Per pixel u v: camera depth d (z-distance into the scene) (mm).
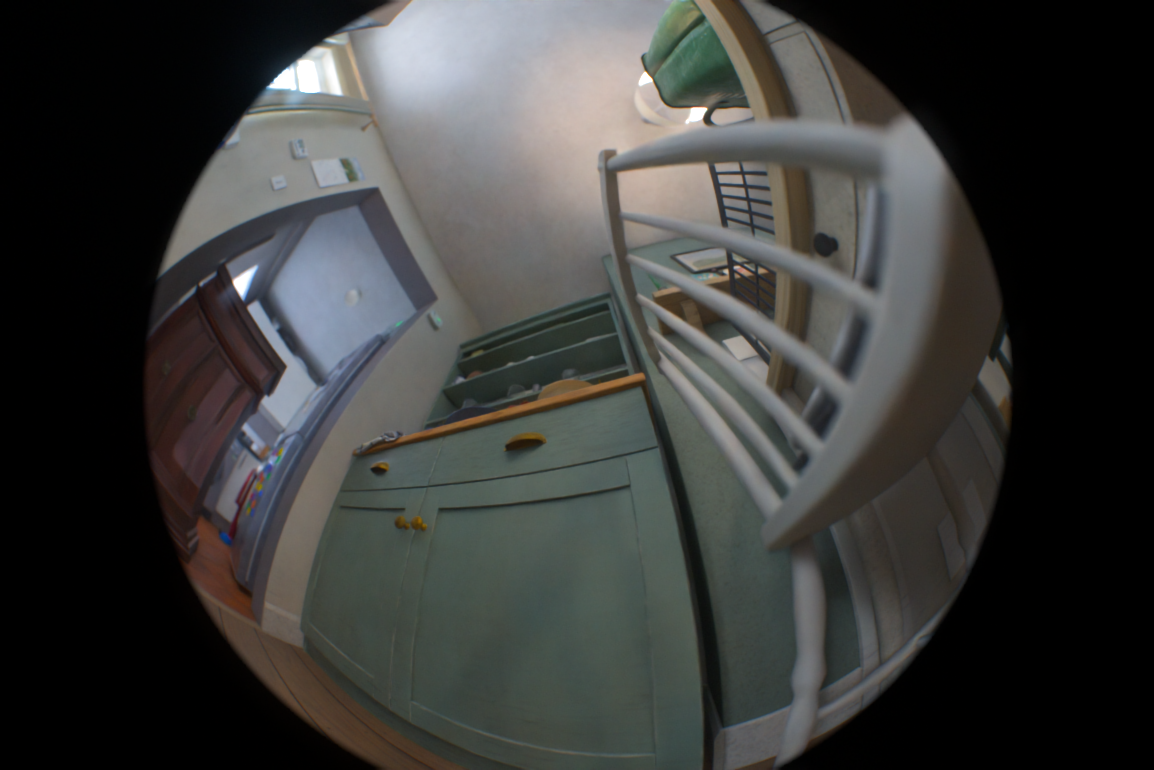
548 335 1545
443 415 1412
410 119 971
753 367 616
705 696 260
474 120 1097
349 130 676
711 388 304
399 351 1237
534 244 1791
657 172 1417
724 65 132
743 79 122
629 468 445
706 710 207
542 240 1773
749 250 141
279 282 1568
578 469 479
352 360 1231
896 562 145
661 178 1446
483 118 1096
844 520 272
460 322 1914
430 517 490
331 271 1679
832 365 155
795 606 144
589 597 307
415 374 1330
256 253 856
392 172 1188
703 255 1317
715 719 140
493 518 460
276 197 395
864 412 72
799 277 111
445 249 1753
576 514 420
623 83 939
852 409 81
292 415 1810
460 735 114
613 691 184
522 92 982
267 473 623
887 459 86
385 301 1982
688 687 157
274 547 350
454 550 423
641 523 365
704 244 1482
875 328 58
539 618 297
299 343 2135
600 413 565
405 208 1365
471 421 673
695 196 1513
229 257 541
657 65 243
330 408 1021
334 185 725
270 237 918
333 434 750
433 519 484
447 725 129
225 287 336
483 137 1203
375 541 479
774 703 103
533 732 136
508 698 190
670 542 327
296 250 1418
